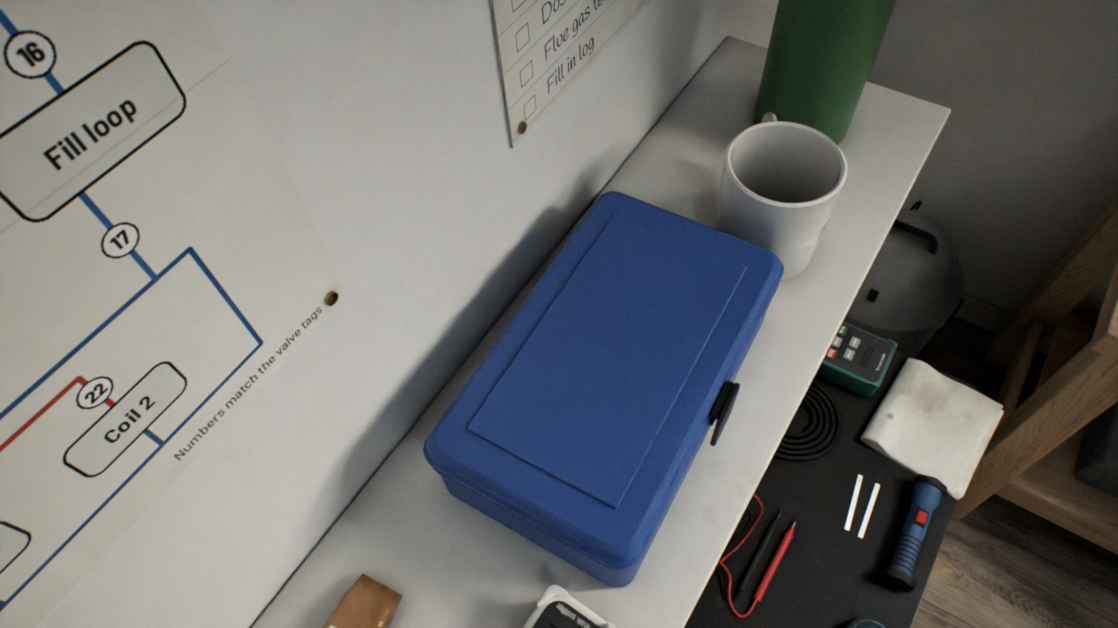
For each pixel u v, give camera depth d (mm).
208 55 250
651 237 497
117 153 237
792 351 529
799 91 582
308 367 383
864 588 969
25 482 263
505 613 441
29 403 250
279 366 357
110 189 241
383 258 397
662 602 440
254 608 443
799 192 565
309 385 391
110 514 305
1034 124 1527
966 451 1059
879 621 929
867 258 571
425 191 403
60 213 230
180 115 251
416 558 463
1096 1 1307
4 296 227
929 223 1670
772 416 502
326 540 472
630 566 390
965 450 1060
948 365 1955
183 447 324
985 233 1790
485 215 474
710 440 495
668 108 678
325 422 420
